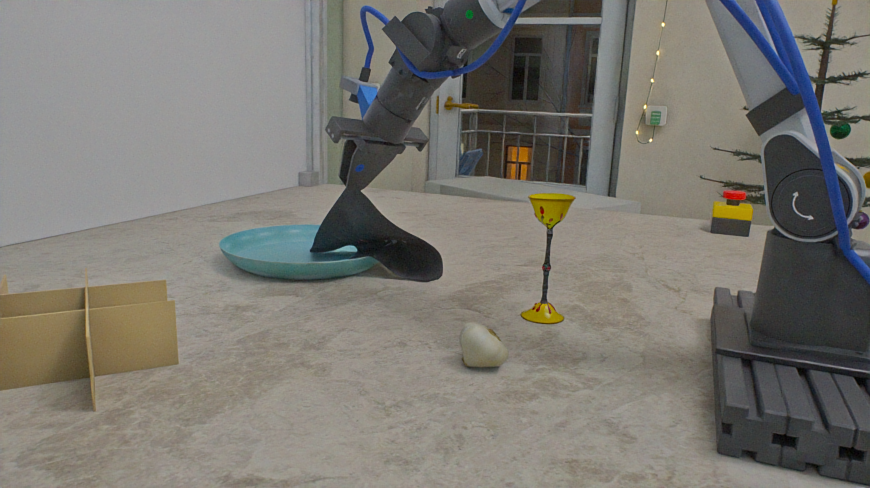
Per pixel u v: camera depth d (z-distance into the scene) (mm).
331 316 714
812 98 407
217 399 516
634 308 781
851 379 500
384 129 786
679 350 654
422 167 3049
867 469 428
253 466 427
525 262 978
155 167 1210
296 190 1584
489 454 452
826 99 2307
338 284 833
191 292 779
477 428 486
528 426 492
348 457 442
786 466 446
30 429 462
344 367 584
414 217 1298
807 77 404
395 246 910
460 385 557
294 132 1616
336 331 671
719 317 614
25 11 945
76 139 1048
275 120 1537
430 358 611
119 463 425
